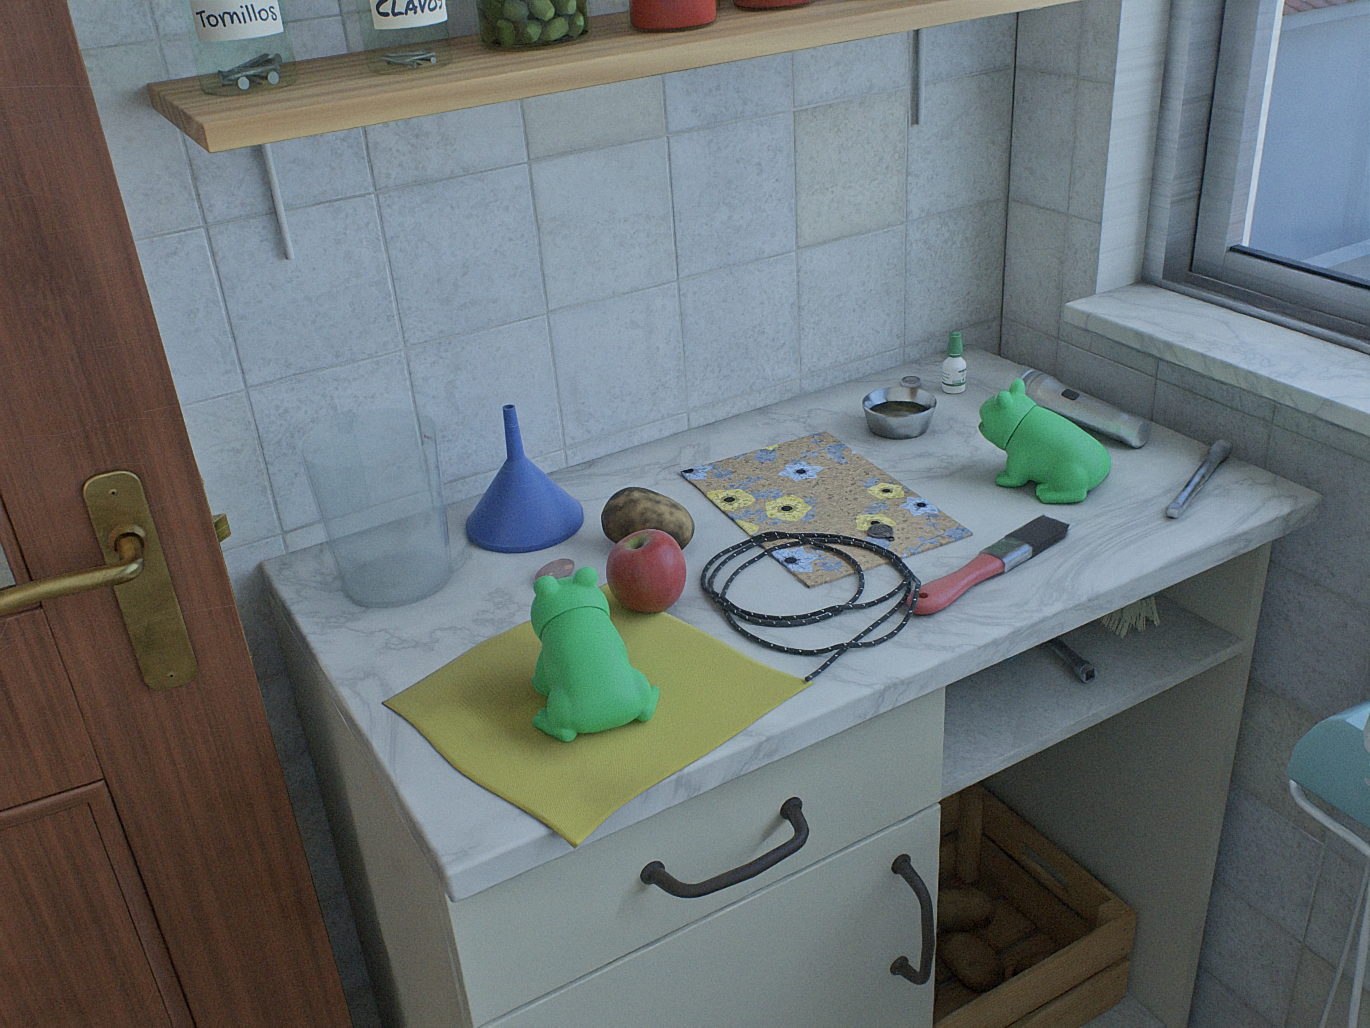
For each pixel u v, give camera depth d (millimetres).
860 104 1388
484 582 1183
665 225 1326
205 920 1135
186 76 1049
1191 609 1392
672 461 1374
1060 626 1096
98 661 994
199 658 1029
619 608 1128
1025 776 1749
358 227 1168
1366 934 918
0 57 804
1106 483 1269
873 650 1051
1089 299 1452
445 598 1164
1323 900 1444
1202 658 1318
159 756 1050
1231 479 1260
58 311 878
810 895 1109
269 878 1145
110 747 1028
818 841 1086
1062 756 1665
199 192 1089
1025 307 1576
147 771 1051
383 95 927
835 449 1366
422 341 1243
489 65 1001
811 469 1330
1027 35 1443
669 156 1298
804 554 1183
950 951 1697
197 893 1119
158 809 1069
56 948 1083
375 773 1004
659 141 1285
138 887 1088
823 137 1381
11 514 921
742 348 1437
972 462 1327
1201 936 1559
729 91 1303
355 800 1150
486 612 1139
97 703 1008
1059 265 1506
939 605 1085
